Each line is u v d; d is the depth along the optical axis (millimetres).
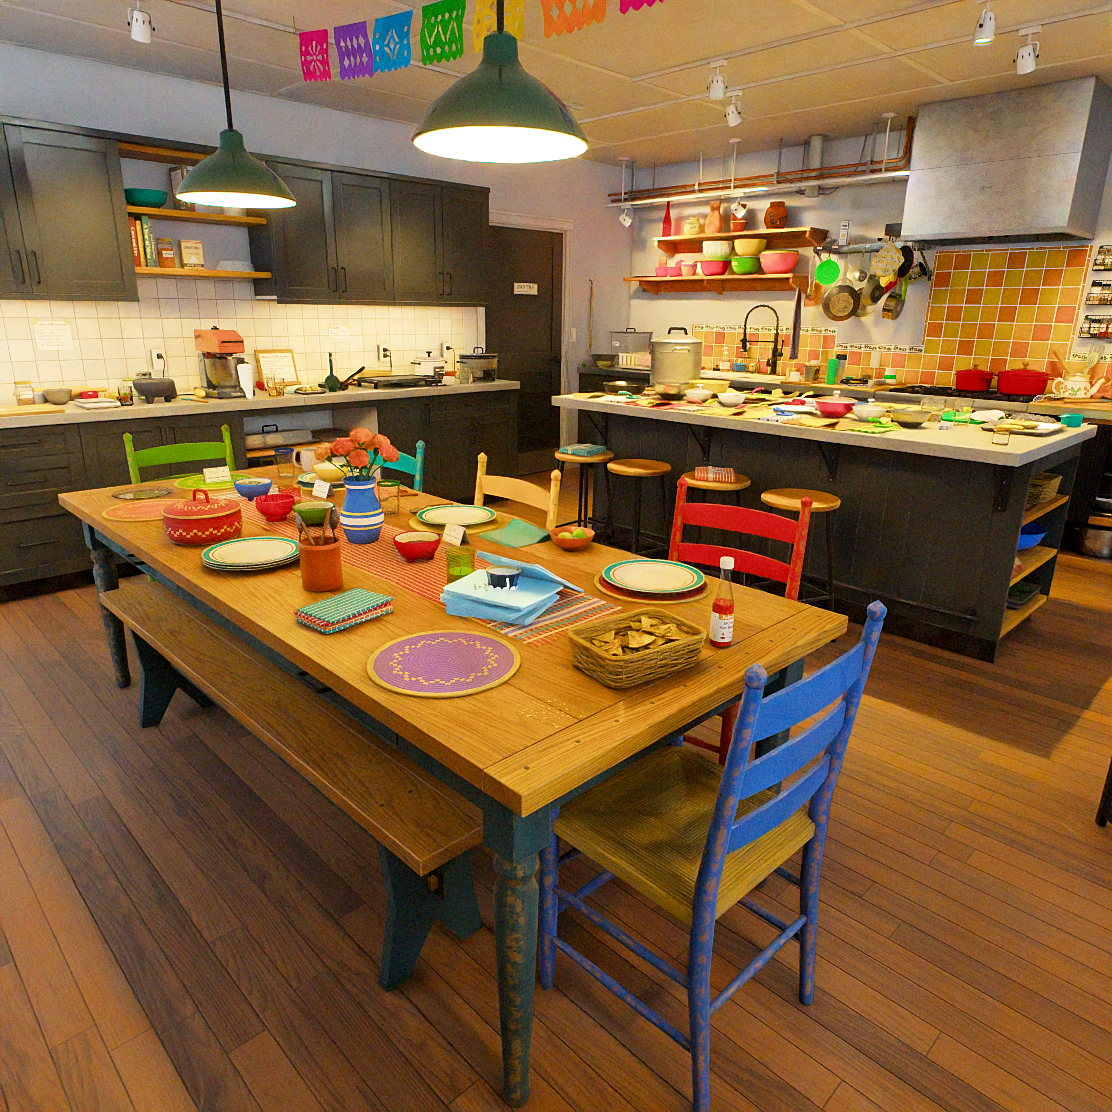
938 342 5446
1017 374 4825
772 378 5909
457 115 1413
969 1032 1595
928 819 2268
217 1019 1602
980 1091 1474
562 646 1586
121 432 3959
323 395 4662
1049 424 3386
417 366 5580
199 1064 1506
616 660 1376
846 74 4123
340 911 1893
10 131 3626
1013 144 4393
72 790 2350
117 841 2129
